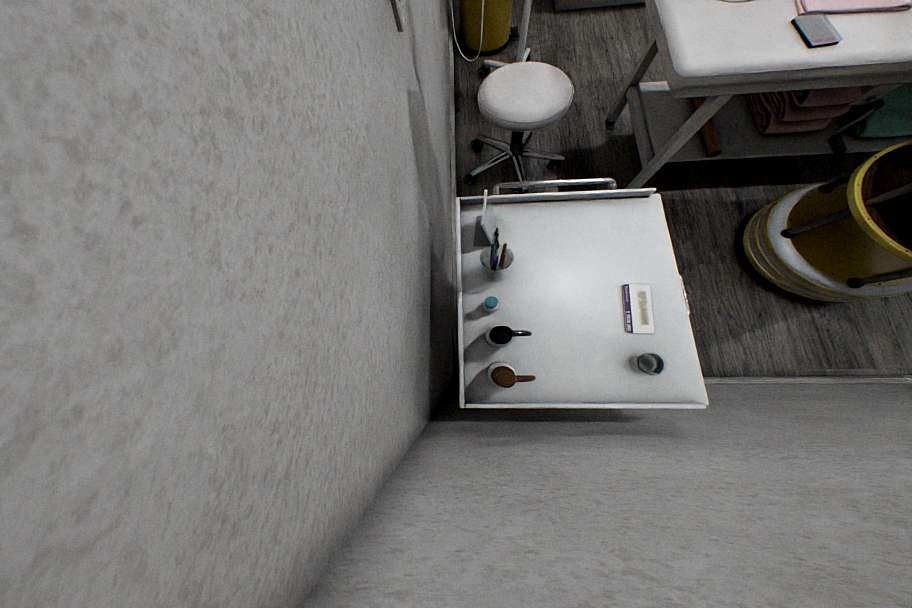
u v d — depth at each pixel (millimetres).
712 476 314
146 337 91
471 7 1508
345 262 232
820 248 1099
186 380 103
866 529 221
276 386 148
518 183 569
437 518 242
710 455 374
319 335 190
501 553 200
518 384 471
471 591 169
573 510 251
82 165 77
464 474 326
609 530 223
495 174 1519
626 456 374
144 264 91
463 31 1661
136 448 87
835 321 1213
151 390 92
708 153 1157
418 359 496
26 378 66
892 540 208
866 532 217
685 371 458
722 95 840
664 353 467
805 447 399
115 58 85
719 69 739
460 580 177
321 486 185
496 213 555
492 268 460
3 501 63
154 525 91
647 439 442
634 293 493
